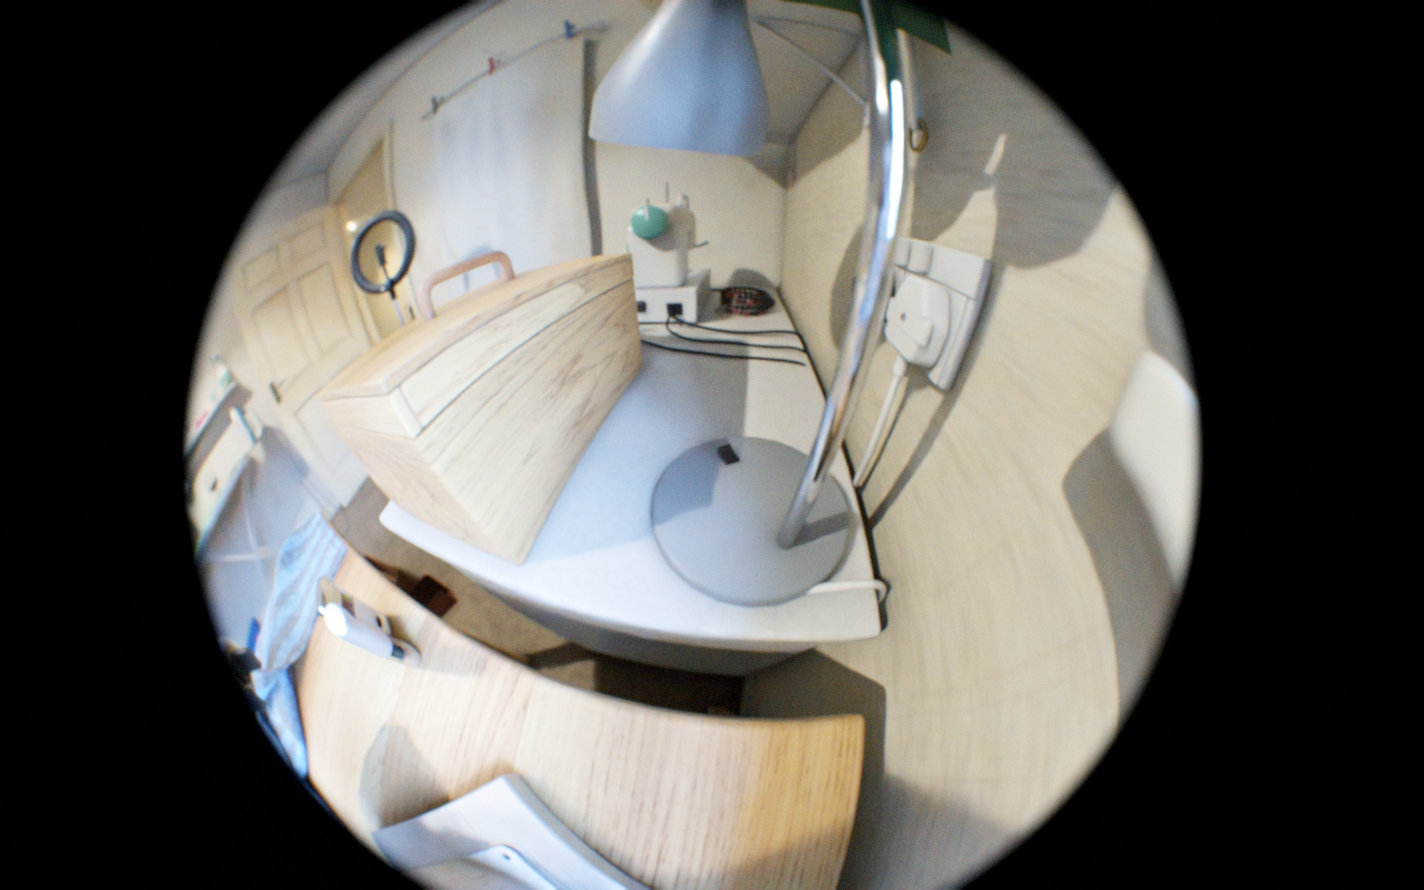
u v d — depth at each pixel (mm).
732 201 647
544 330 177
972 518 104
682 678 671
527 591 169
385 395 76
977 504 102
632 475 245
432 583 720
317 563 121
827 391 381
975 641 76
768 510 191
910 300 125
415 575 812
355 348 971
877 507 218
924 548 143
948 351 118
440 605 705
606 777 81
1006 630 60
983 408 100
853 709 160
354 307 855
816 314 431
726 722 107
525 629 746
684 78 60
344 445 999
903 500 178
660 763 89
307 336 528
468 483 129
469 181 511
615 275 260
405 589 670
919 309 117
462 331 108
